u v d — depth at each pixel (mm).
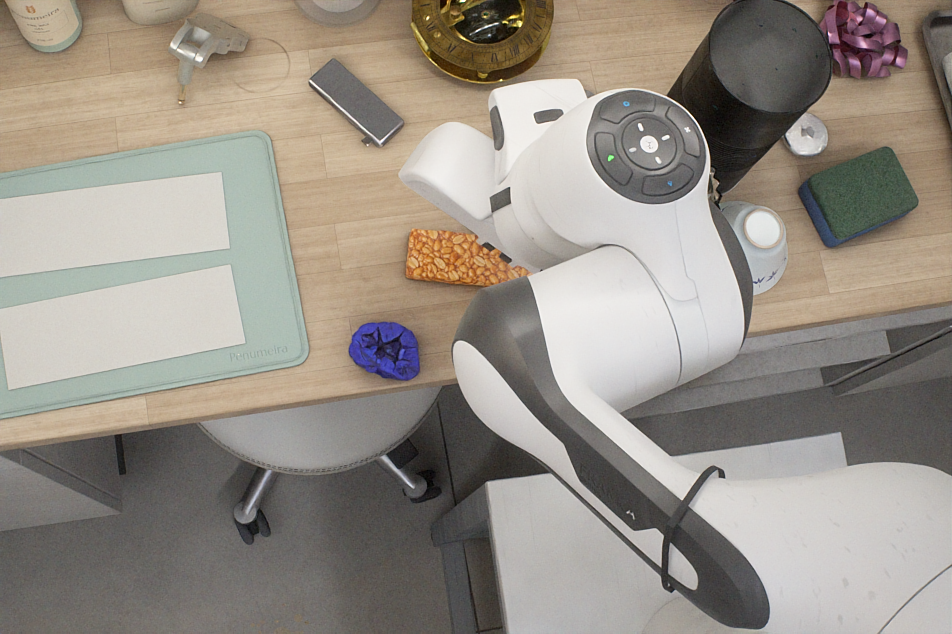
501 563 1171
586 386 648
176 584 1777
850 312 1073
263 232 1015
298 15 1070
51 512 1532
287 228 1021
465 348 678
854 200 1064
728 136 941
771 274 1052
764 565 553
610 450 610
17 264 979
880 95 1131
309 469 1378
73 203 997
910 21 1157
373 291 1018
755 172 1093
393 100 1062
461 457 1881
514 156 780
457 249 1022
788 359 1608
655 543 597
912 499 543
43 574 1753
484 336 666
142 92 1033
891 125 1125
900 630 511
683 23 1120
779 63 983
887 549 528
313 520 1828
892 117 1127
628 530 615
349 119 1045
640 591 1183
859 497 551
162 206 1007
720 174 1016
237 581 1790
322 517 1830
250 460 1388
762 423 1960
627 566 1187
